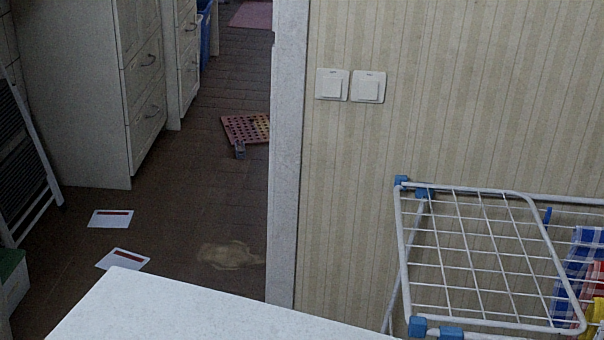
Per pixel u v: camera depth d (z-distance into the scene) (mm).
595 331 1382
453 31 1555
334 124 1698
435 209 1800
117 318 975
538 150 1689
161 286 1037
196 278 2728
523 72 1591
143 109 3318
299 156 1737
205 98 4262
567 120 1643
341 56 1606
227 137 3811
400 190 1780
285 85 1639
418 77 1617
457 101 1640
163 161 3542
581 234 1586
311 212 1838
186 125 3919
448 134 1686
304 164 1764
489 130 1672
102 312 985
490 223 1808
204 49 4577
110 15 2845
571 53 1561
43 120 3125
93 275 2724
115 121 3097
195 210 3153
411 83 1626
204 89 4385
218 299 1016
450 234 1836
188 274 2748
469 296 1937
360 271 1926
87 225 3018
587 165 1699
